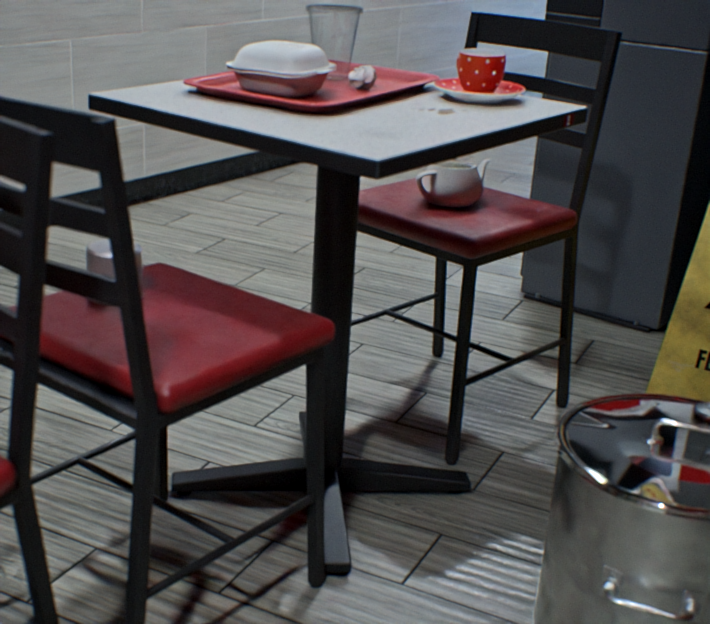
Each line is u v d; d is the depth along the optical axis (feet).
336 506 6.523
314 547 5.936
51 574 6.057
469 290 6.949
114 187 4.143
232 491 6.954
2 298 9.888
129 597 4.934
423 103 6.040
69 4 11.368
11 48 10.968
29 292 3.920
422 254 11.561
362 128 5.362
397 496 6.980
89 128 4.093
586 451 5.207
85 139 4.122
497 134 5.472
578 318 10.019
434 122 5.570
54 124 4.185
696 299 8.111
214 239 11.746
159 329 5.245
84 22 11.582
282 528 6.582
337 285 6.331
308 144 5.006
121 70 12.161
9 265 4.770
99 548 6.317
